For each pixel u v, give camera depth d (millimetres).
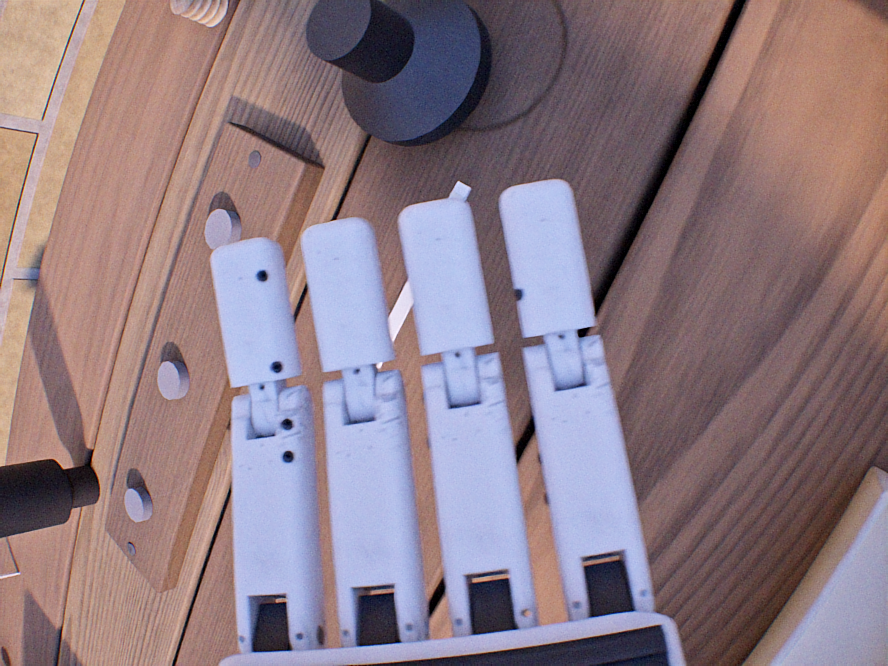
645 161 214
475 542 111
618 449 114
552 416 118
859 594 177
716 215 203
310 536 121
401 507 116
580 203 226
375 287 128
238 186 290
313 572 118
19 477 332
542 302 123
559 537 110
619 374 221
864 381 181
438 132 226
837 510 185
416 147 259
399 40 202
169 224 337
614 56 218
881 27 171
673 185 210
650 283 215
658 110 211
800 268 190
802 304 190
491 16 241
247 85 307
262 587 113
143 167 350
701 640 207
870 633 175
